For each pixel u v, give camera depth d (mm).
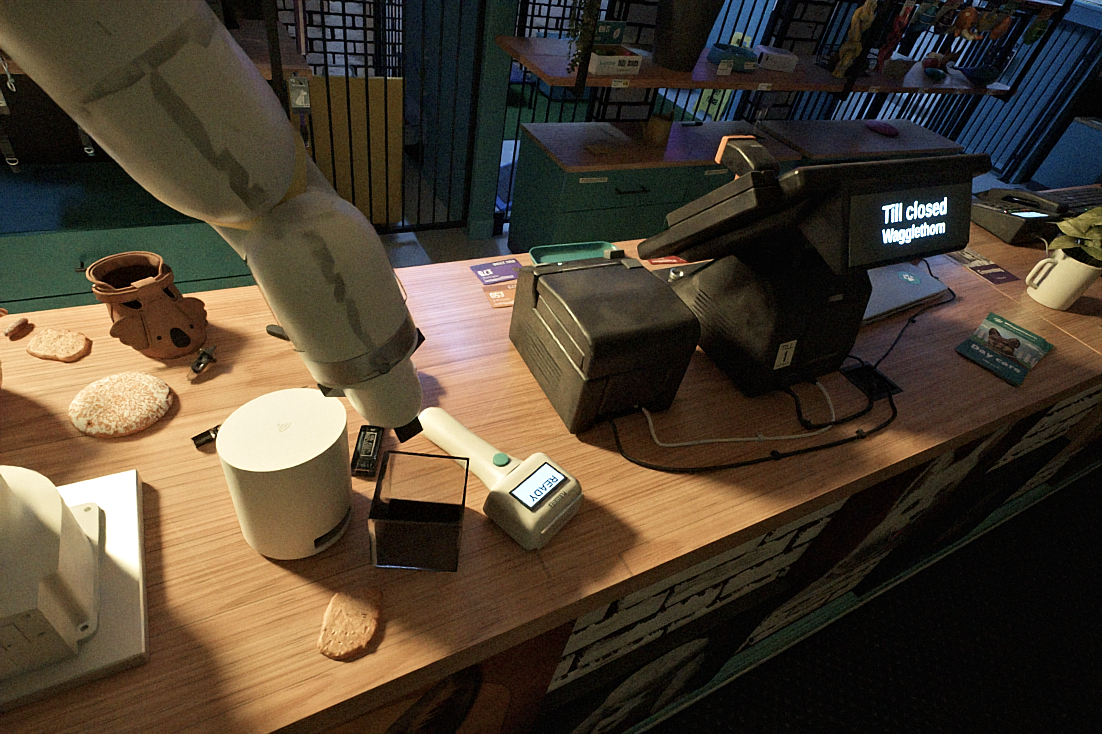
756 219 691
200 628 485
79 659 440
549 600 555
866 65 2753
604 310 664
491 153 2583
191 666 464
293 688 465
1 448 574
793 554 1014
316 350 367
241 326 756
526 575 570
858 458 772
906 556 1492
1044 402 973
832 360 868
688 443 733
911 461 813
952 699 1543
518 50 2084
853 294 812
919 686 1554
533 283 722
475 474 626
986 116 4995
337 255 334
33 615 396
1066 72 4553
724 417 786
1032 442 1396
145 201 1764
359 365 378
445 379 749
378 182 2619
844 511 942
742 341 803
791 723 1429
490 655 548
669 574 640
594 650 829
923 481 995
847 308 812
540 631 569
